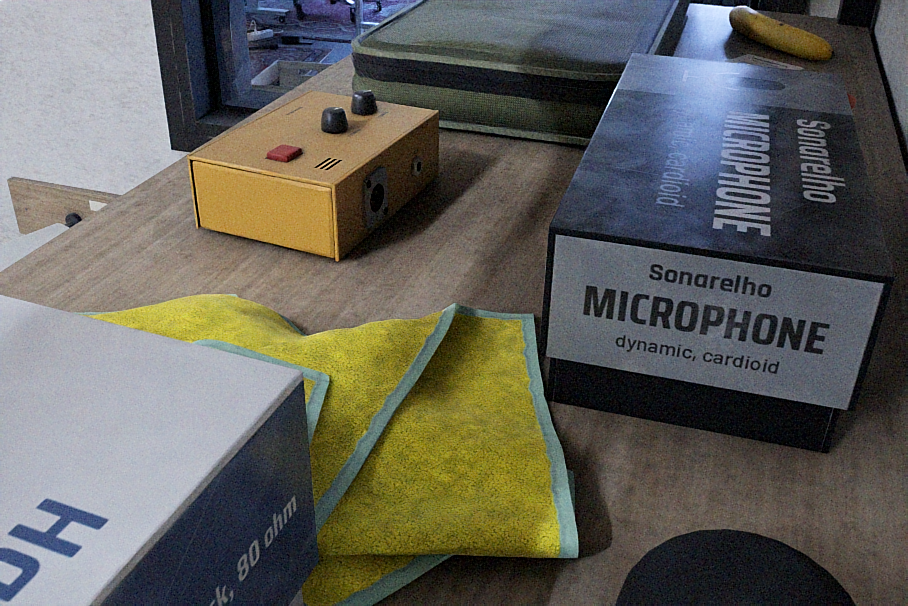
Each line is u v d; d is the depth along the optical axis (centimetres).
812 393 34.6
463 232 53.0
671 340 35.3
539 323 44.5
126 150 192.9
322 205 47.6
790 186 38.3
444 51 65.4
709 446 36.6
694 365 35.6
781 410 35.9
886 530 32.6
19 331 24.8
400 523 31.1
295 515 24.7
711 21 99.4
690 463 35.7
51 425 21.3
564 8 77.4
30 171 205.0
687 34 94.1
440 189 58.3
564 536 30.1
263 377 23.1
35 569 17.4
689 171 39.4
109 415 21.7
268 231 50.0
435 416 36.5
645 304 34.9
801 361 34.1
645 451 36.3
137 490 19.4
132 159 193.6
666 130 43.9
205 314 39.7
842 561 31.3
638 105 47.1
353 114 56.1
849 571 30.9
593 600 29.7
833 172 39.7
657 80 51.0
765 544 24.1
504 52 64.9
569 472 33.5
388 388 37.4
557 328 36.6
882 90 79.0
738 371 35.1
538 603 29.5
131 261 49.2
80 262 49.0
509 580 30.4
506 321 44.2
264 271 48.5
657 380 36.9
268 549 23.5
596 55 64.5
